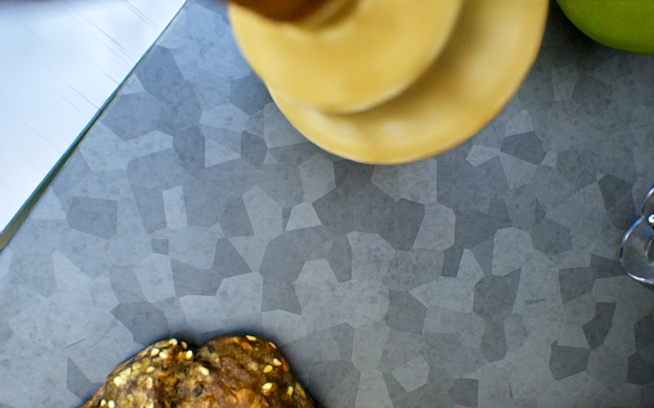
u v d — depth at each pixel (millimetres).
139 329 177
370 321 188
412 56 73
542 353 200
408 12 69
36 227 169
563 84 187
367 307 188
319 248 182
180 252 176
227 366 167
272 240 180
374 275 186
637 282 202
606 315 201
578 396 204
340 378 190
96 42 305
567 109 188
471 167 186
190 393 161
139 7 305
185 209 174
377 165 181
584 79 188
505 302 195
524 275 194
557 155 190
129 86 167
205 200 175
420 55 73
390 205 184
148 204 172
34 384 175
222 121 172
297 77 79
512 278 194
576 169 192
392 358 191
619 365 205
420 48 72
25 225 168
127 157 170
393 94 79
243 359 169
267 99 173
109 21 304
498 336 196
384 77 75
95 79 307
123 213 172
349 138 122
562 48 185
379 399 193
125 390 164
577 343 201
